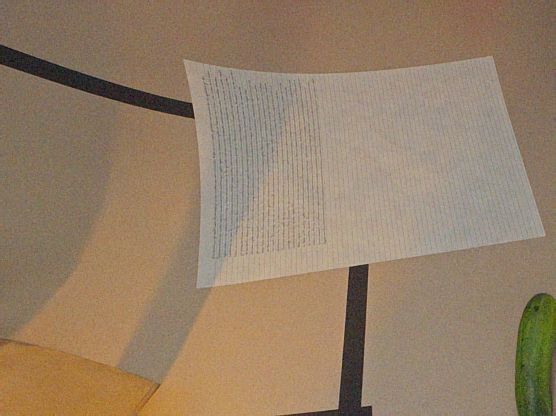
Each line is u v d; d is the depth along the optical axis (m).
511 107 0.645
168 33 0.680
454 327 0.492
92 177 0.581
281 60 0.683
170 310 0.507
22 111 0.607
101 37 0.663
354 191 0.581
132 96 0.635
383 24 0.718
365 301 0.508
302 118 0.640
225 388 0.465
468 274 0.522
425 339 0.486
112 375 0.422
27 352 0.376
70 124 0.608
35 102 0.614
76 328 0.497
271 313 0.504
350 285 0.518
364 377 0.468
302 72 0.676
